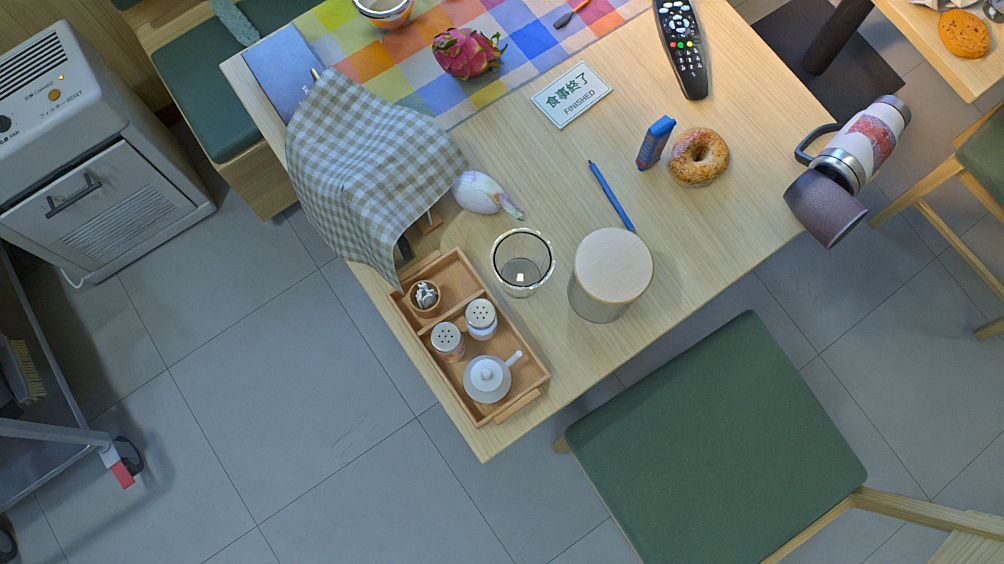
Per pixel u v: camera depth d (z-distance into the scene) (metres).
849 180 0.944
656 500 1.169
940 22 1.095
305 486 1.592
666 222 1.003
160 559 1.542
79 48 1.223
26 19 1.291
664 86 1.063
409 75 1.062
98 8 1.385
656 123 0.922
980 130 1.370
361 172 0.894
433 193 0.932
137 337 1.680
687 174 0.991
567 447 1.271
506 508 1.584
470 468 1.607
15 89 1.193
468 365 0.895
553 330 0.960
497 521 1.576
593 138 1.038
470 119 1.044
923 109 1.871
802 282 1.732
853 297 1.723
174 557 1.544
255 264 1.733
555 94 1.051
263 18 1.411
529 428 0.925
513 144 1.034
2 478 1.420
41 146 1.205
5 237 1.349
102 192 1.421
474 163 1.025
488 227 0.999
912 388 1.662
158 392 1.645
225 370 1.661
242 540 1.557
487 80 1.061
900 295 1.725
